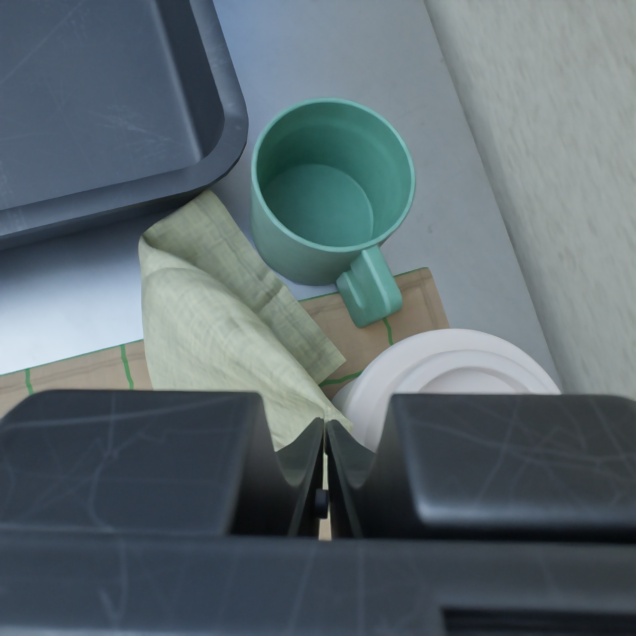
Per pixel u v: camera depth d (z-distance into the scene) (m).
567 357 0.354
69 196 0.211
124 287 0.276
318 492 0.095
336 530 0.094
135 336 0.271
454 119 0.328
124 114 0.293
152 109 0.296
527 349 0.302
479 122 0.387
